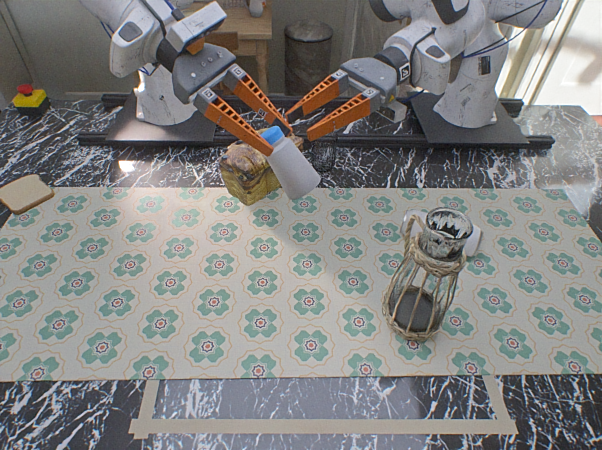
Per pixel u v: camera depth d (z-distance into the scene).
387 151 1.170
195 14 0.529
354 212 0.984
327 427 0.643
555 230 0.959
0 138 1.166
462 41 0.687
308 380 0.696
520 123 1.295
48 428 0.632
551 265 0.884
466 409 0.668
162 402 0.664
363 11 2.437
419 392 0.686
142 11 0.542
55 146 1.146
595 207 1.024
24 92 1.211
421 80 0.679
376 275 0.852
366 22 2.362
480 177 1.097
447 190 1.051
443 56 0.626
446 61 0.621
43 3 2.462
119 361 0.707
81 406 0.656
